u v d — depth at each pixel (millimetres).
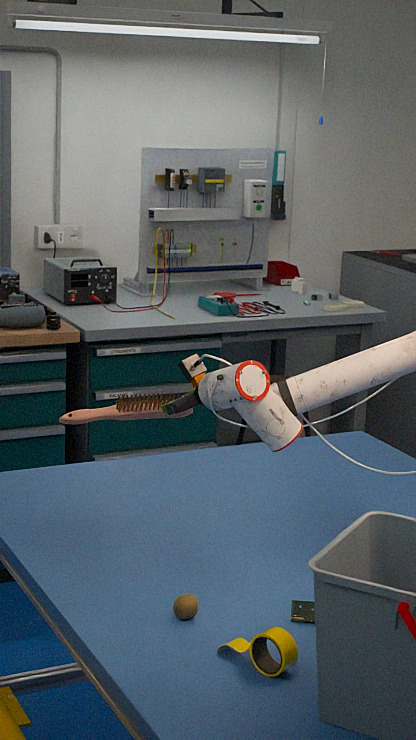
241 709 1905
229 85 4800
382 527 2055
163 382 4176
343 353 5262
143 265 4534
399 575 2056
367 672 1814
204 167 4520
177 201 4530
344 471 3048
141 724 1878
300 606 2278
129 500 2784
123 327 4008
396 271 4850
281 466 3065
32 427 3987
